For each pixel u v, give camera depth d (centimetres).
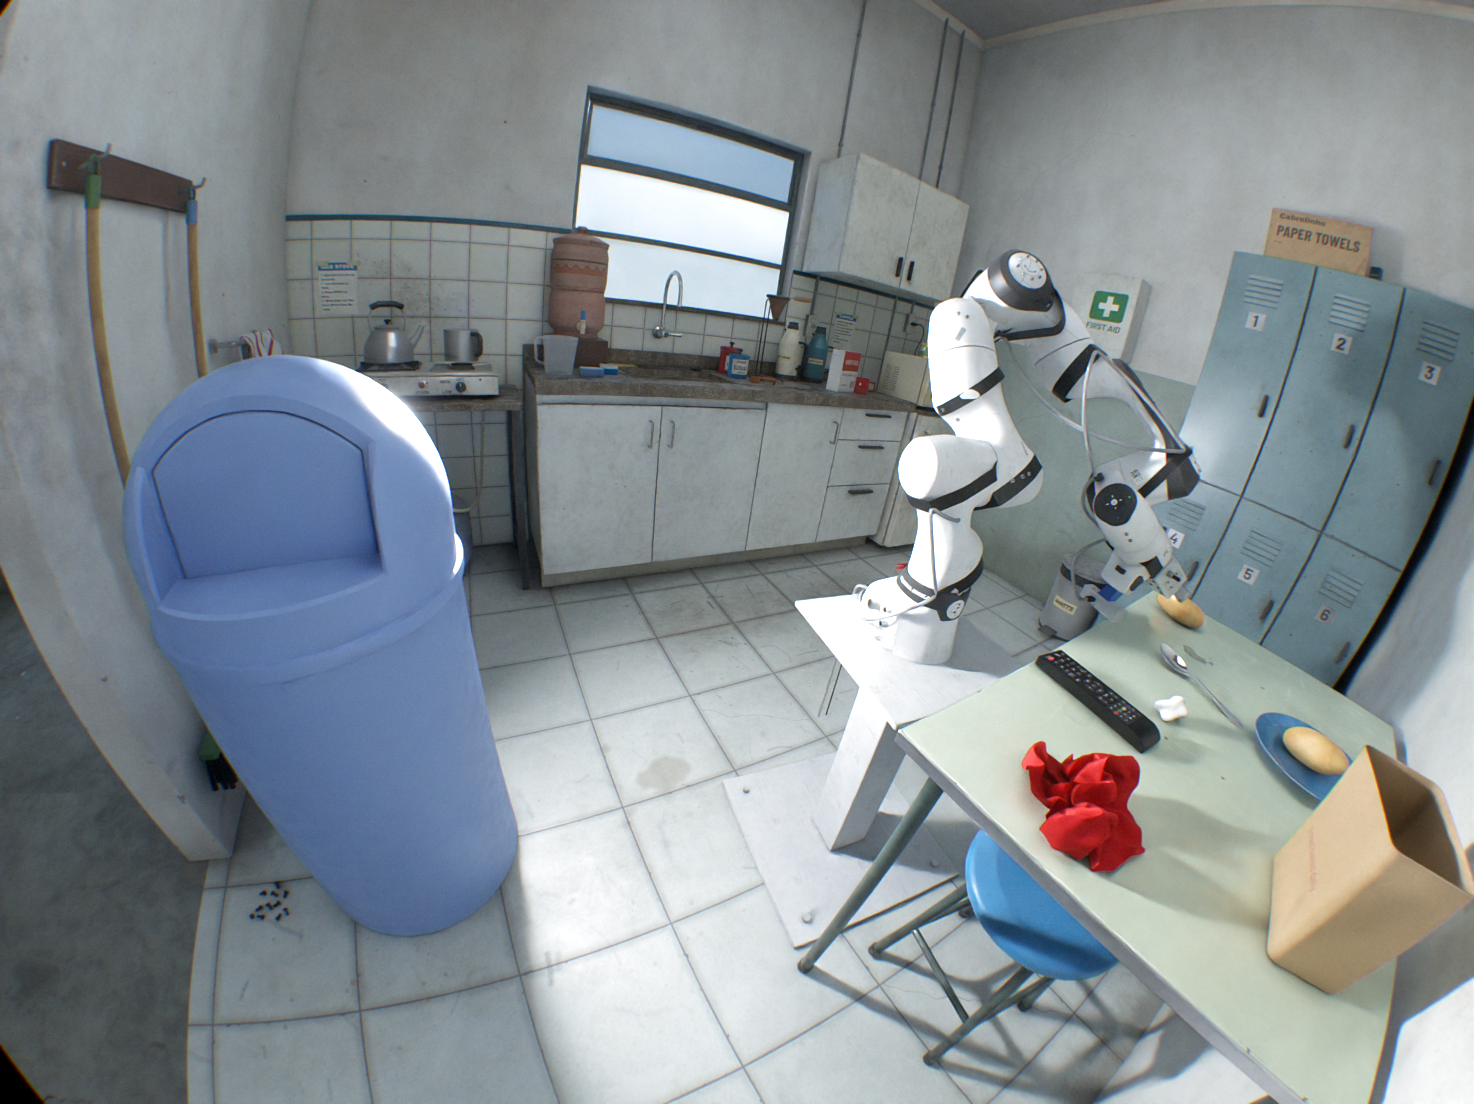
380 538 49.7
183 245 66.8
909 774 133.0
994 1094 57.3
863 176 192.5
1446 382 72.1
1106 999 72.4
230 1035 38.5
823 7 172.2
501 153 150.3
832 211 207.3
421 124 131.1
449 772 67.4
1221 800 42.8
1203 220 152.0
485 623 165.7
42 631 36.8
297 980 54.0
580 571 198.6
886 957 84.4
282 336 132.7
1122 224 183.1
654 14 147.0
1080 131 186.9
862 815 103.3
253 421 40.5
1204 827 39.5
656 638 175.5
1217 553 143.3
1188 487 64.4
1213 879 33.5
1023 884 60.3
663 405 186.9
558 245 162.2
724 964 80.4
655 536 201.9
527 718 130.9
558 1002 67.8
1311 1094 12.4
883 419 237.3
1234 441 134.8
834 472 236.5
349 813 54.0
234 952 52.2
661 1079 58.7
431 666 60.9
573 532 182.4
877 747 90.3
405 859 62.9
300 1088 37.3
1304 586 117.5
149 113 41.1
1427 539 88.1
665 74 162.2
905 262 224.2
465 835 73.2
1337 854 24.1
